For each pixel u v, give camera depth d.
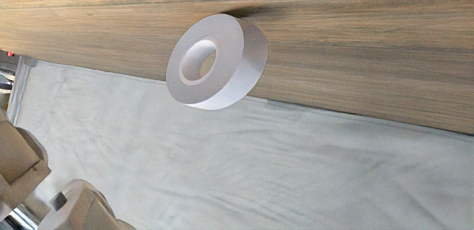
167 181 0.639
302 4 0.131
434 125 0.358
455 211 0.373
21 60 0.999
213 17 0.170
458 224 0.370
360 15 0.128
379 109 0.342
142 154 0.674
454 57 0.147
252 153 0.529
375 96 0.279
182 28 0.213
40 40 0.476
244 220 0.530
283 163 0.500
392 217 0.402
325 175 0.456
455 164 0.377
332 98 0.346
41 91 0.992
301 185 0.477
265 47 0.144
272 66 0.261
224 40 0.155
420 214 0.389
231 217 0.542
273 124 0.515
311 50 0.191
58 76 0.939
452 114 0.275
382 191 0.409
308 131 0.481
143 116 0.682
